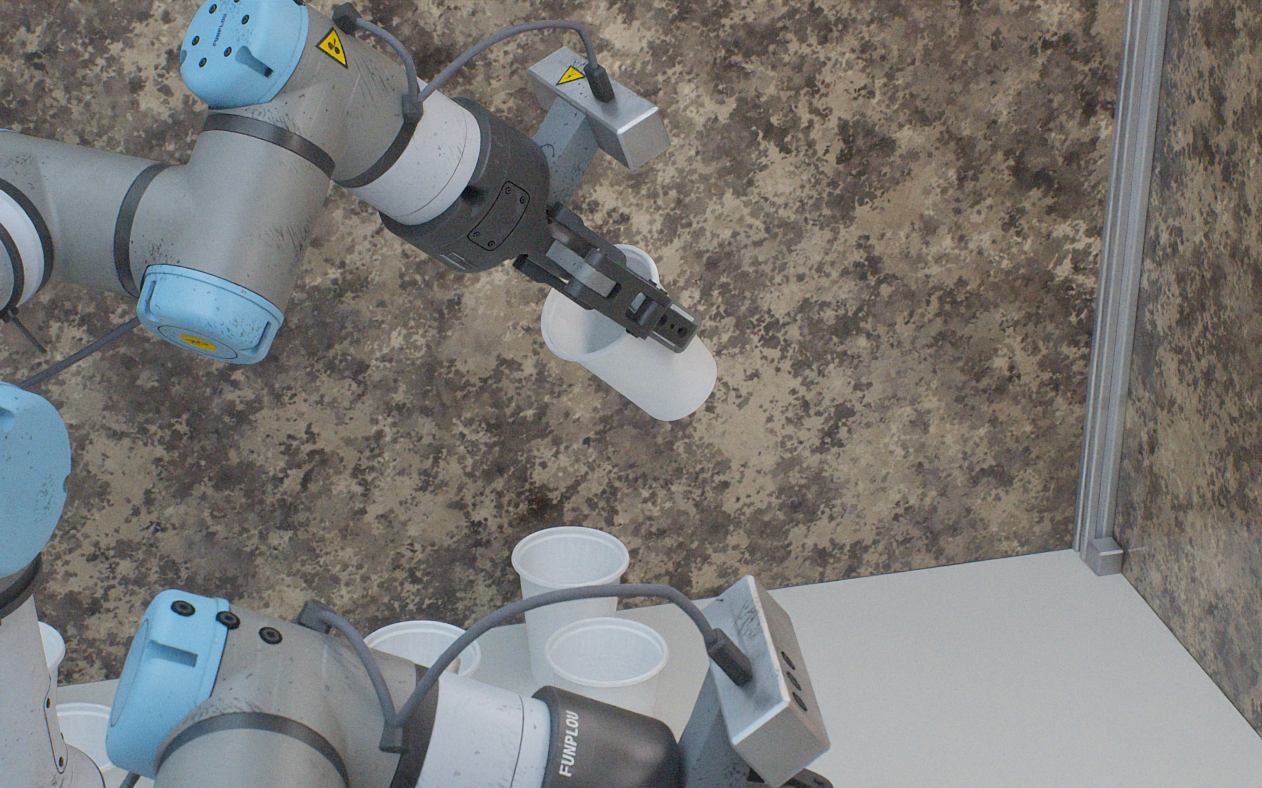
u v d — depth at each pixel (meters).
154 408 1.603
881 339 1.724
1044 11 1.654
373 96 1.261
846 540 1.784
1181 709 1.668
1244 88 1.575
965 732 1.641
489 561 1.714
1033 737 1.638
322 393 1.630
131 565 1.644
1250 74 1.566
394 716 0.910
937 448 1.772
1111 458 1.791
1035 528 1.823
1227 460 1.647
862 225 1.684
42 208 1.239
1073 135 1.698
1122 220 1.712
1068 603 1.775
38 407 1.062
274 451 1.638
